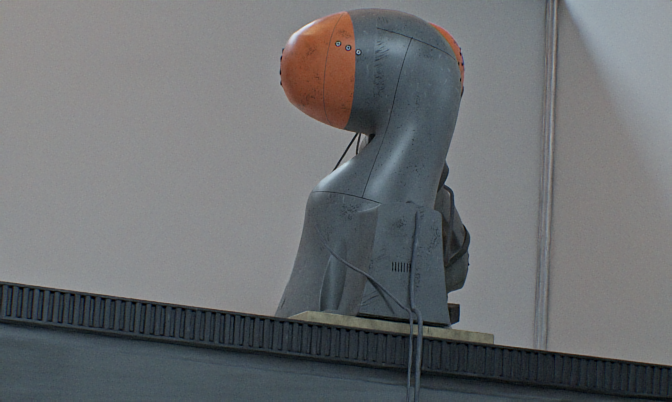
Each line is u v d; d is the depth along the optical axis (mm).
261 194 3851
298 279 2599
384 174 2605
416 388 2438
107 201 3728
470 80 4073
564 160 4050
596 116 3948
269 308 3816
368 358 2450
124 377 2939
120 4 3806
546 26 4160
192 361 2433
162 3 3840
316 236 2608
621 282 3767
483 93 4080
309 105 2671
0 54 3695
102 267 3701
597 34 3988
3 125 3674
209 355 2414
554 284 4017
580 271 3923
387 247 2527
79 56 3755
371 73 2634
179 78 3827
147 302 2352
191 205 3791
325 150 3920
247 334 2395
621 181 3820
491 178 4052
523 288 4037
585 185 3952
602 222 3868
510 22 4134
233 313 2391
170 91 3815
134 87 3788
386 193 2598
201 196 3802
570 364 2562
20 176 3670
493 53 4105
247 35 3898
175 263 3759
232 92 3864
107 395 3175
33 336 2333
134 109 3780
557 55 4140
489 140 4066
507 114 4093
